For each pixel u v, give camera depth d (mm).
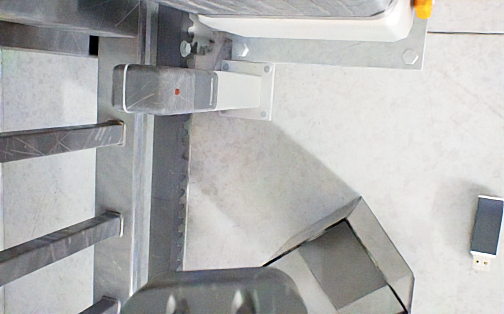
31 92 531
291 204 432
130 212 390
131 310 117
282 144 429
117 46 376
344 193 413
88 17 312
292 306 116
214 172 457
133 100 276
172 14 375
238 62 431
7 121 549
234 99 375
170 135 388
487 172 370
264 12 292
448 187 381
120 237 396
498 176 367
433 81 377
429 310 398
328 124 411
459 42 367
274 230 441
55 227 540
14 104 542
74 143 332
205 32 417
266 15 302
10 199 561
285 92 422
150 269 410
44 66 520
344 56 394
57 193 533
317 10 260
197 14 341
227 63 434
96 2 318
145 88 272
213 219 464
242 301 118
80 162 516
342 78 403
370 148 401
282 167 431
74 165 520
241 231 454
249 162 443
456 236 383
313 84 412
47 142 308
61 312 551
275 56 416
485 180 371
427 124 382
